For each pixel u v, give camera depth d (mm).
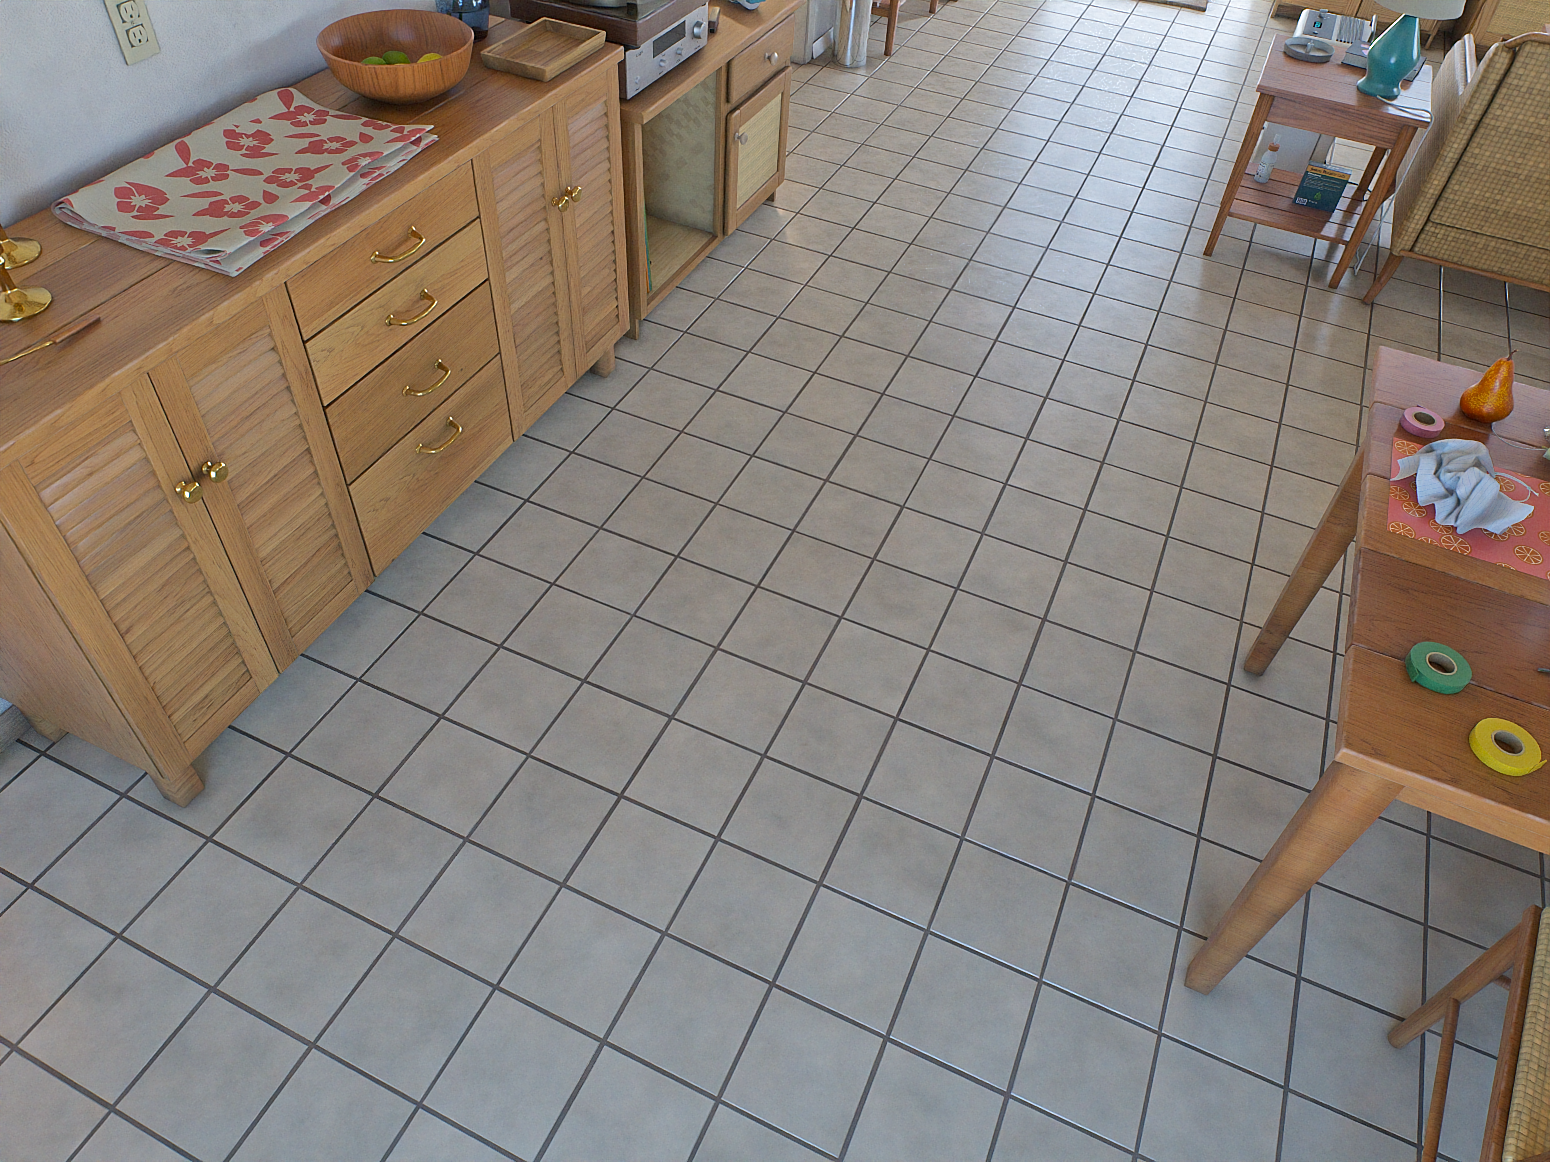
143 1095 1611
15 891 1822
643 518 2540
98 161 1810
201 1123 1589
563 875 1898
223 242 1628
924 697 2215
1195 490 2720
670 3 2529
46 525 1442
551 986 1760
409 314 1993
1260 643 2245
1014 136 4117
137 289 1590
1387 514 1540
